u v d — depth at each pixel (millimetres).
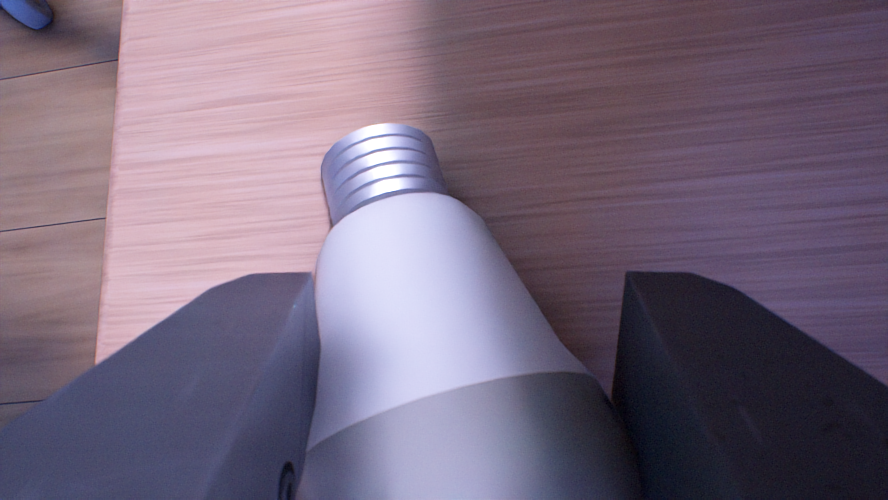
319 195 157
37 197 706
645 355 89
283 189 159
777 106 142
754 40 146
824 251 134
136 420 70
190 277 158
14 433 69
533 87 153
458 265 107
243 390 74
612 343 138
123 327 158
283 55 167
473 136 153
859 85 140
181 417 70
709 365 77
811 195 137
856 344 129
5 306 684
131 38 176
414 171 127
